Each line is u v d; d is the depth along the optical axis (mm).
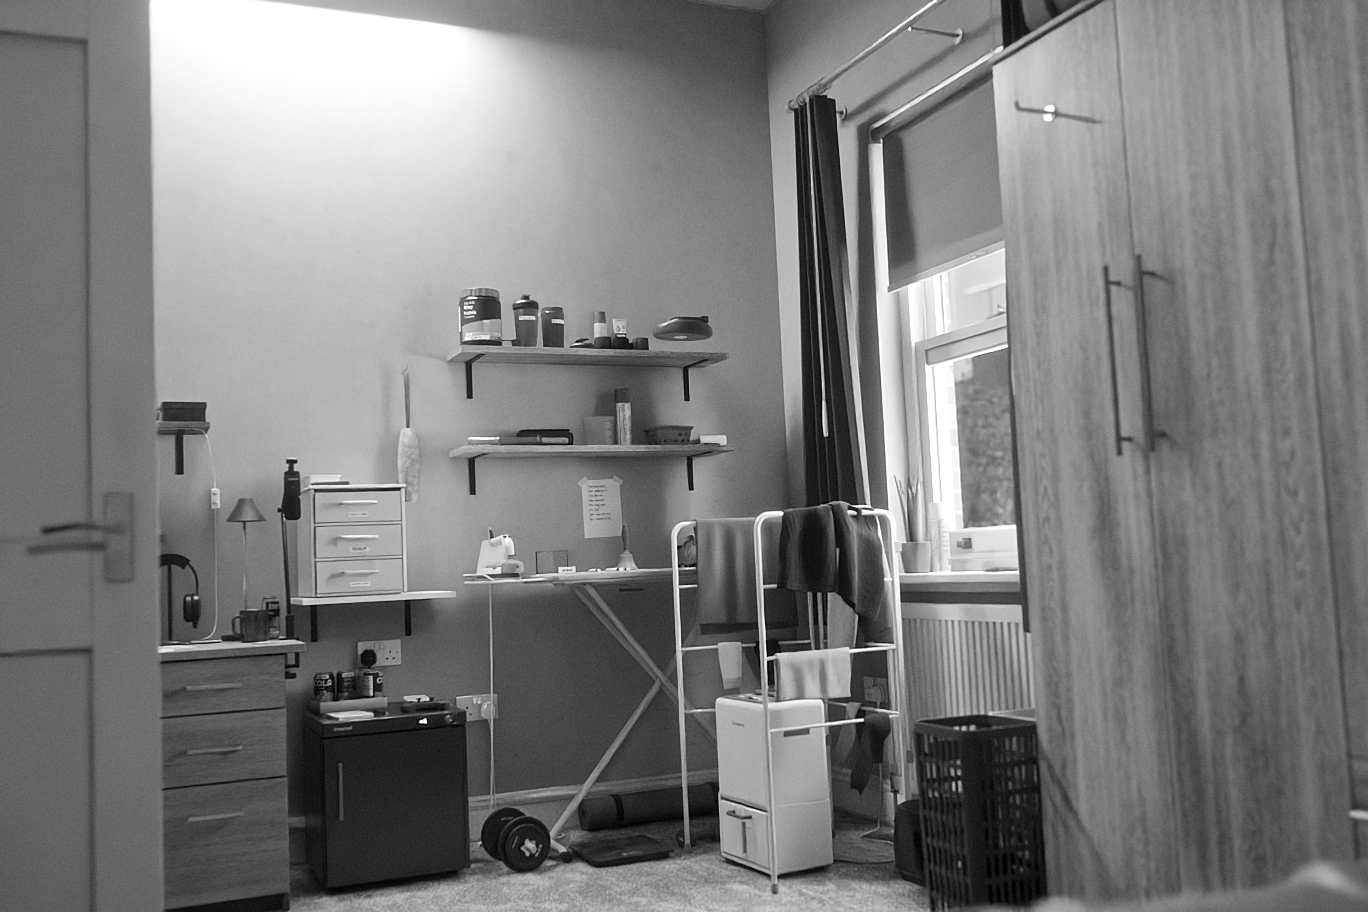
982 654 3703
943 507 3979
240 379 4189
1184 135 2433
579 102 4769
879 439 4380
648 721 4655
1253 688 2296
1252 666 2297
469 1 4630
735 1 5032
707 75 5000
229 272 4206
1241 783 2322
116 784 2141
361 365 4353
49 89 2210
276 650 3569
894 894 3433
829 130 4294
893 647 3753
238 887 3482
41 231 2185
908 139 4273
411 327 4435
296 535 4216
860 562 3706
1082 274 2694
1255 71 2280
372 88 4456
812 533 3636
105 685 2148
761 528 4191
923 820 2965
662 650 4702
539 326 4624
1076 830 2726
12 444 2137
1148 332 2522
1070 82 2722
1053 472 2783
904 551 4075
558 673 4534
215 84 4243
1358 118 2091
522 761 4452
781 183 5010
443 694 4363
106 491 2176
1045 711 2814
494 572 4138
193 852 3445
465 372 4498
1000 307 3903
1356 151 2095
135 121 2249
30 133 2192
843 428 4237
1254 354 2287
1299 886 1195
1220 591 2363
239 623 4119
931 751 3023
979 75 3859
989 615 3660
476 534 4460
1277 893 1177
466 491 4460
